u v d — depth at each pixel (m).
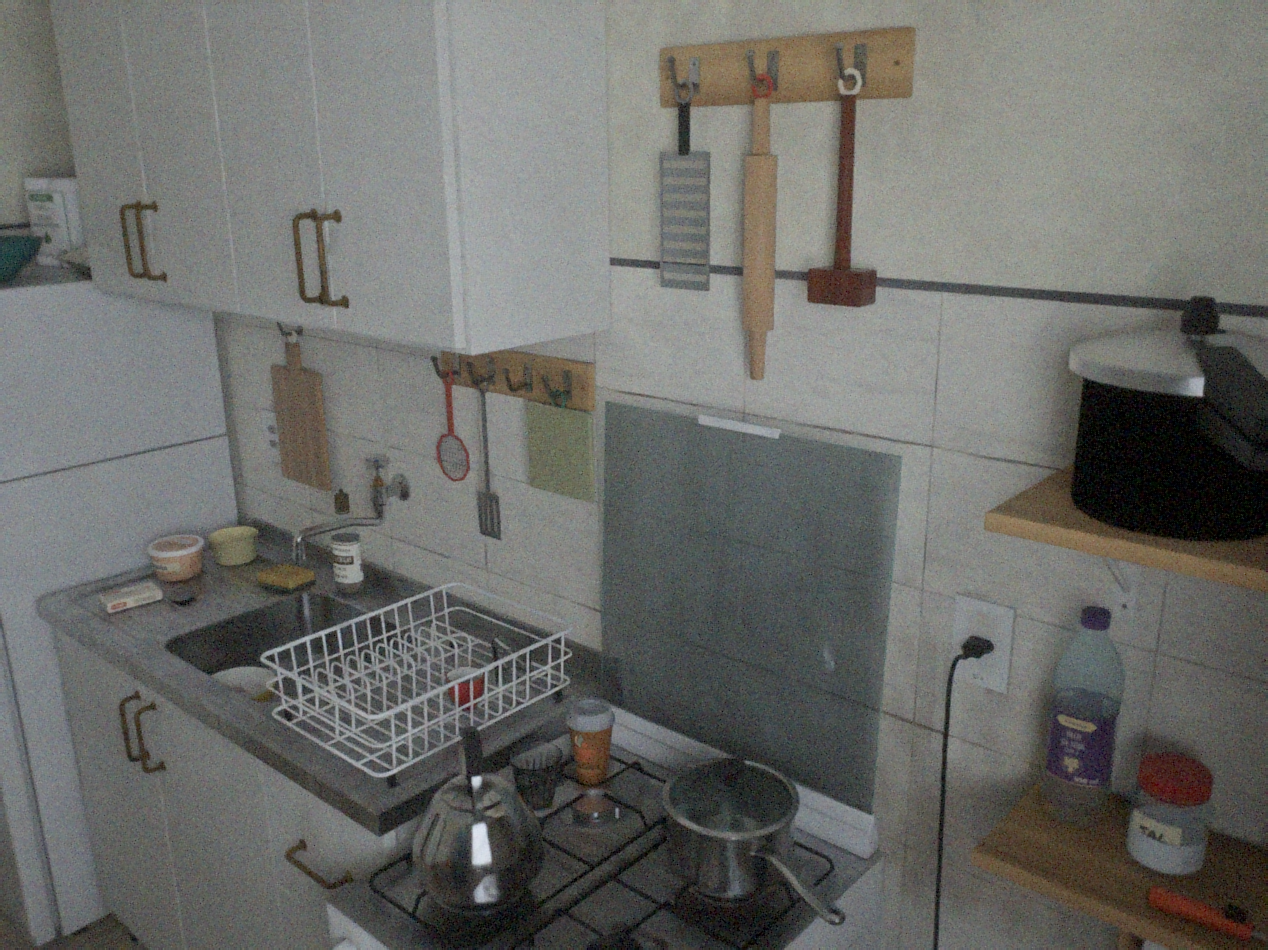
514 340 1.612
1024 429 1.347
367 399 2.265
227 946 2.110
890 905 1.653
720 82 1.505
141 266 2.123
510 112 1.529
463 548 2.162
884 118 1.376
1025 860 1.251
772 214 1.468
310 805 1.743
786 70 1.434
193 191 1.928
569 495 1.855
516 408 1.963
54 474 2.367
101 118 2.095
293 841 1.813
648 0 1.574
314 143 1.658
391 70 1.503
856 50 1.360
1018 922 1.511
